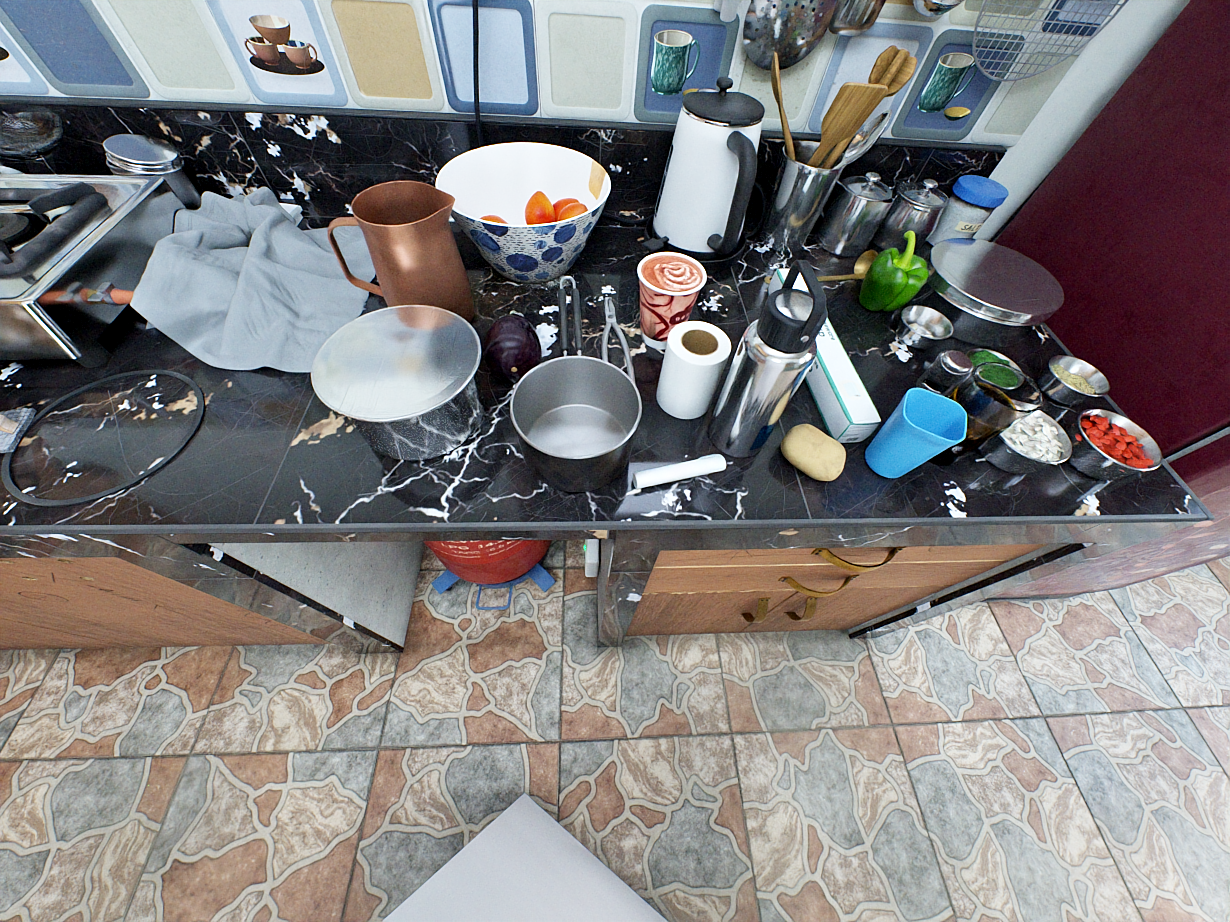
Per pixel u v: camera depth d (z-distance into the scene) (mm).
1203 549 834
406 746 969
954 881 893
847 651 1138
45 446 488
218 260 612
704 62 680
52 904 795
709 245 711
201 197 752
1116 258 695
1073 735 1056
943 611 918
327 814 895
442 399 437
